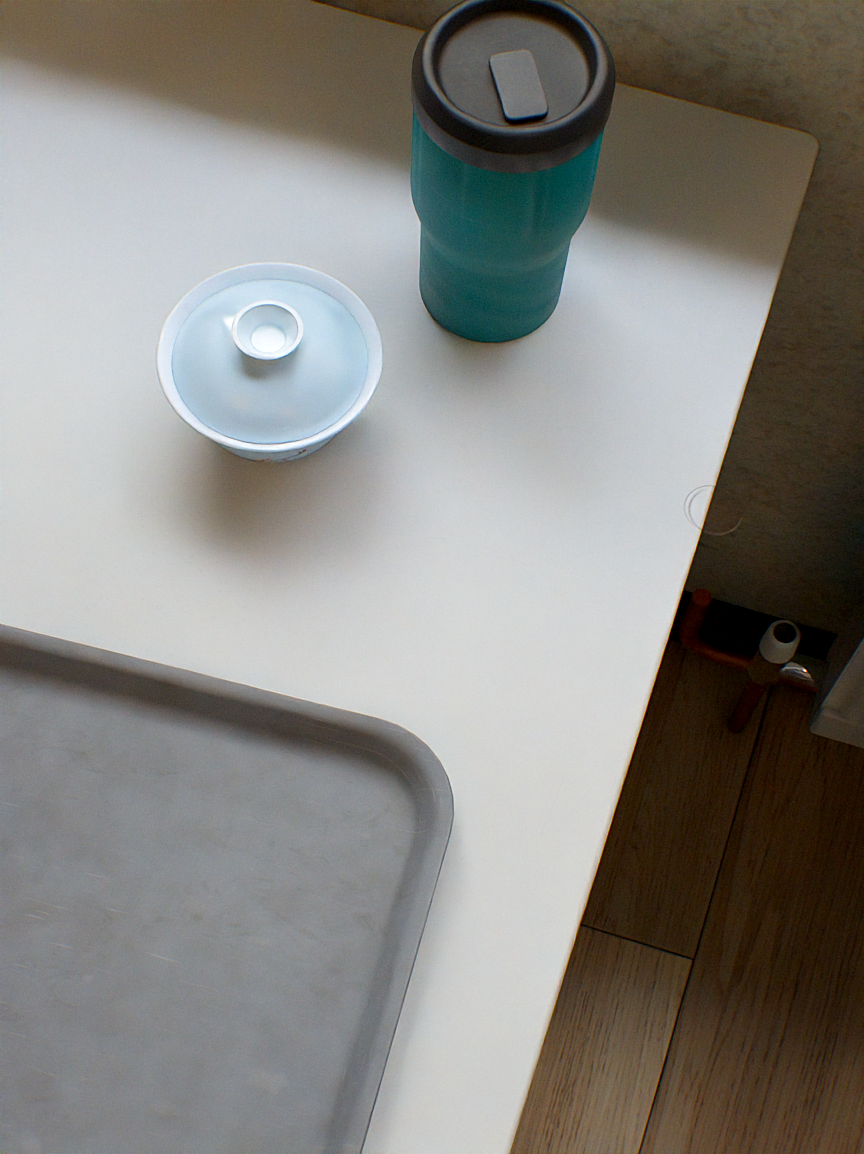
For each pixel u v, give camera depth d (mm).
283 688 895
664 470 943
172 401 883
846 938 1599
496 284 915
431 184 859
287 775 876
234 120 1016
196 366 884
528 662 903
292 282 909
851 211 1104
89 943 845
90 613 907
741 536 1494
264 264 912
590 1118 1538
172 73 1027
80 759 877
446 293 938
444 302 947
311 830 866
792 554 1495
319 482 936
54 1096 819
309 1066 827
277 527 927
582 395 958
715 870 1618
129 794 871
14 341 962
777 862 1622
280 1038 831
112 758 877
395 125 1017
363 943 847
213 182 1001
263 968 842
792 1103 1546
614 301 979
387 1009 821
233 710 879
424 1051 833
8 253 982
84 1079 822
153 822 866
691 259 990
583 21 829
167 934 847
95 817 866
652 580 921
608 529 930
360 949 846
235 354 879
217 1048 829
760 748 1660
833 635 1594
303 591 914
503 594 916
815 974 1586
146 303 972
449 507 933
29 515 926
